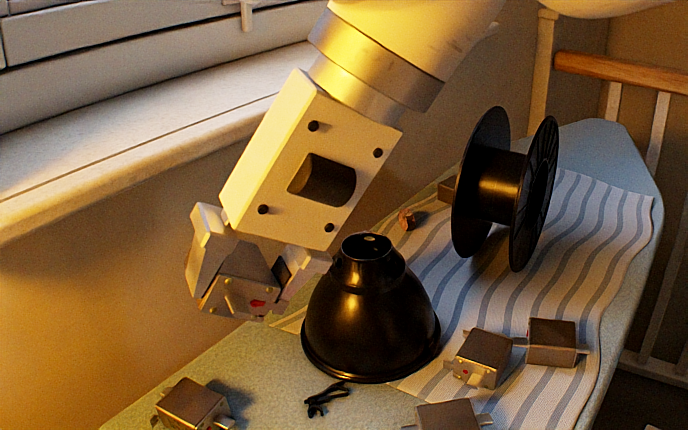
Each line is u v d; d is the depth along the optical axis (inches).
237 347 20.64
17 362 14.87
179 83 25.18
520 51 51.78
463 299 24.54
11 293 14.55
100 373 18.10
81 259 16.95
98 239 17.51
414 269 26.54
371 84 10.26
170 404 16.12
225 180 22.80
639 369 61.11
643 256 28.09
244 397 18.22
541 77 56.12
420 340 20.24
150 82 24.58
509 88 51.25
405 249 28.14
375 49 10.14
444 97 39.71
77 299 16.94
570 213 32.21
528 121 58.48
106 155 17.42
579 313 23.70
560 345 20.28
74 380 17.02
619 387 59.68
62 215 14.83
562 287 25.54
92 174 16.05
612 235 29.99
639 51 85.36
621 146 42.17
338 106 10.91
